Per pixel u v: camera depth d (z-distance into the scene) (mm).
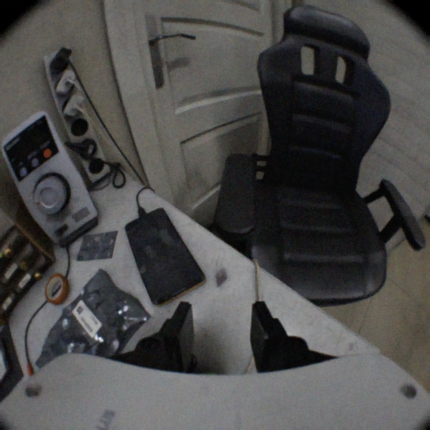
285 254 502
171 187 599
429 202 477
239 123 763
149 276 210
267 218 553
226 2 258
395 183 631
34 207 194
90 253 244
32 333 151
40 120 142
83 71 195
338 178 603
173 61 366
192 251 240
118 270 227
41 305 181
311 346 152
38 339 148
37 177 180
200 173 763
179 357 70
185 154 649
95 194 342
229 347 164
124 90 286
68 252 242
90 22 111
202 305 195
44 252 212
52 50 106
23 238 170
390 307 724
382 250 431
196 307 194
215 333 174
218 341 168
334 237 536
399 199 385
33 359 124
